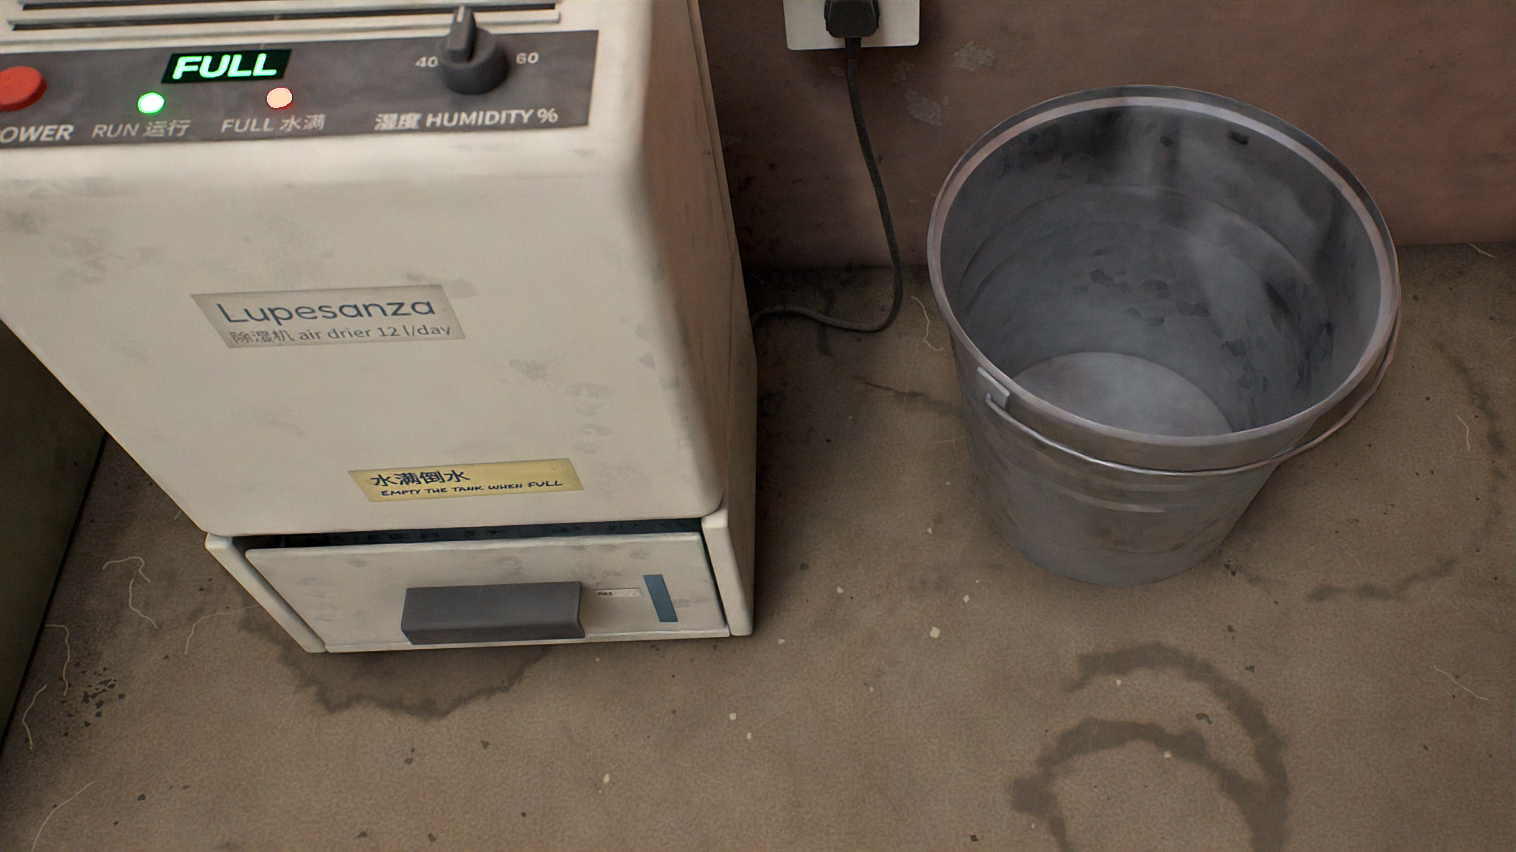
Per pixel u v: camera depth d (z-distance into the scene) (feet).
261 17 1.834
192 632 3.105
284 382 2.095
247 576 2.655
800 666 3.034
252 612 3.131
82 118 1.730
